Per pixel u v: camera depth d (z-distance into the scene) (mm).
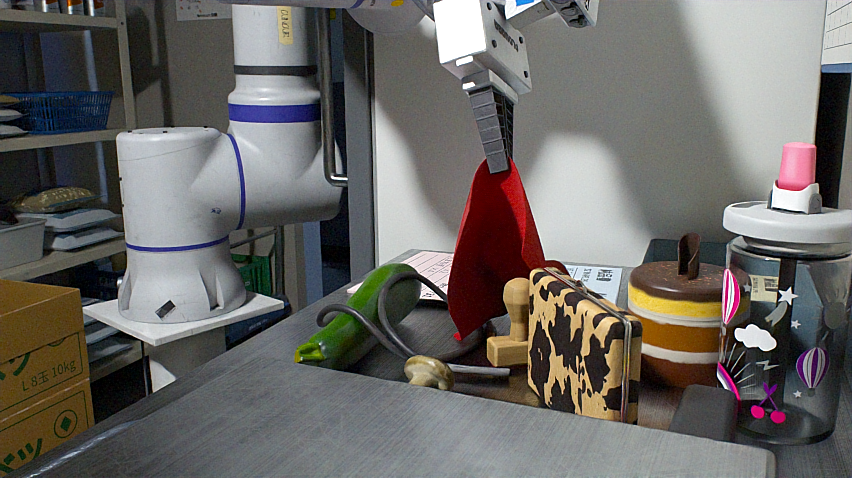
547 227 920
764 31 786
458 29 572
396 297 641
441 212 970
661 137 847
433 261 898
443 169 957
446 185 960
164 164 1082
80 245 2366
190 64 2978
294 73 1149
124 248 2513
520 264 602
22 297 1946
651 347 543
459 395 323
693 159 839
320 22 998
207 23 2908
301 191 1185
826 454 441
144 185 1089
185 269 1120
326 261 4321
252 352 616
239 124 1162
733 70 805
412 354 570
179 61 2995
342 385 335
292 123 1153
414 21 792
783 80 789
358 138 994
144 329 1089
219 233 1156
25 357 1730
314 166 1191
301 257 2957
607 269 852
